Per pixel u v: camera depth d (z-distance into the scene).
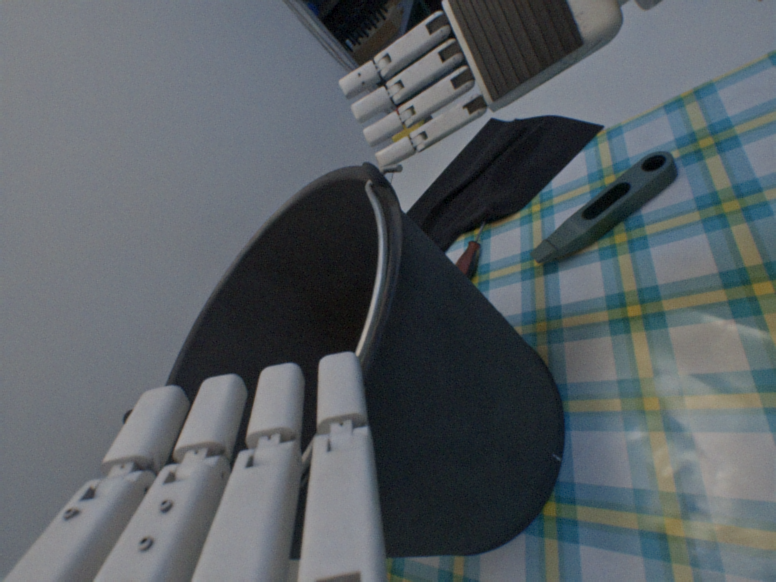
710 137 0.382
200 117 0.531
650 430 0.303
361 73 0.278
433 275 0.229
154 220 0.453
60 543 0.079
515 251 0.489
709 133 0.385
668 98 0.440
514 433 0.271
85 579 0.075
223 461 0.101
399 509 0.216
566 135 0.523
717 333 0.303
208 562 0.069
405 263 0.207
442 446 0.218
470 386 0.232
